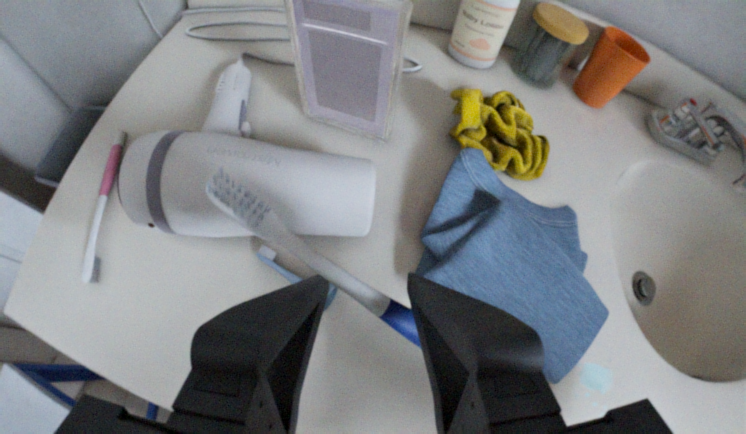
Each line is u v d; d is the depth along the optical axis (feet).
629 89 1.253
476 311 0.290
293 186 0.654
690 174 1.115
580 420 0.662
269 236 0.391
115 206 0.831
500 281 0.741
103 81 2.006
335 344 0.729
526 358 0.218
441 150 0.988
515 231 0.797
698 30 0.865
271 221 0.394
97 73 1.911
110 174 0.839
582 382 0.706
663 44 1.010
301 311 0.327
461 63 1.192
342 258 0.821
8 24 1.327
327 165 0.686
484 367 0.216
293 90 1.063
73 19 1.375
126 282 0.738
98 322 0.680
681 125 1.027
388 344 0.738
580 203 0.949
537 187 0.959
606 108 1.184
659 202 1.339
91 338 0.657
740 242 1.092
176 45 1.177
